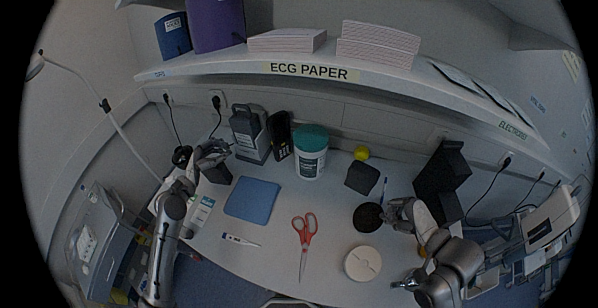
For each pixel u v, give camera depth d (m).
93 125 0.398
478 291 0.237
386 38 0.168
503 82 0.249
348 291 0.297
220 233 0.405
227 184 0.526
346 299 0.280
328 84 0.505
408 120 0.436
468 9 0.188
